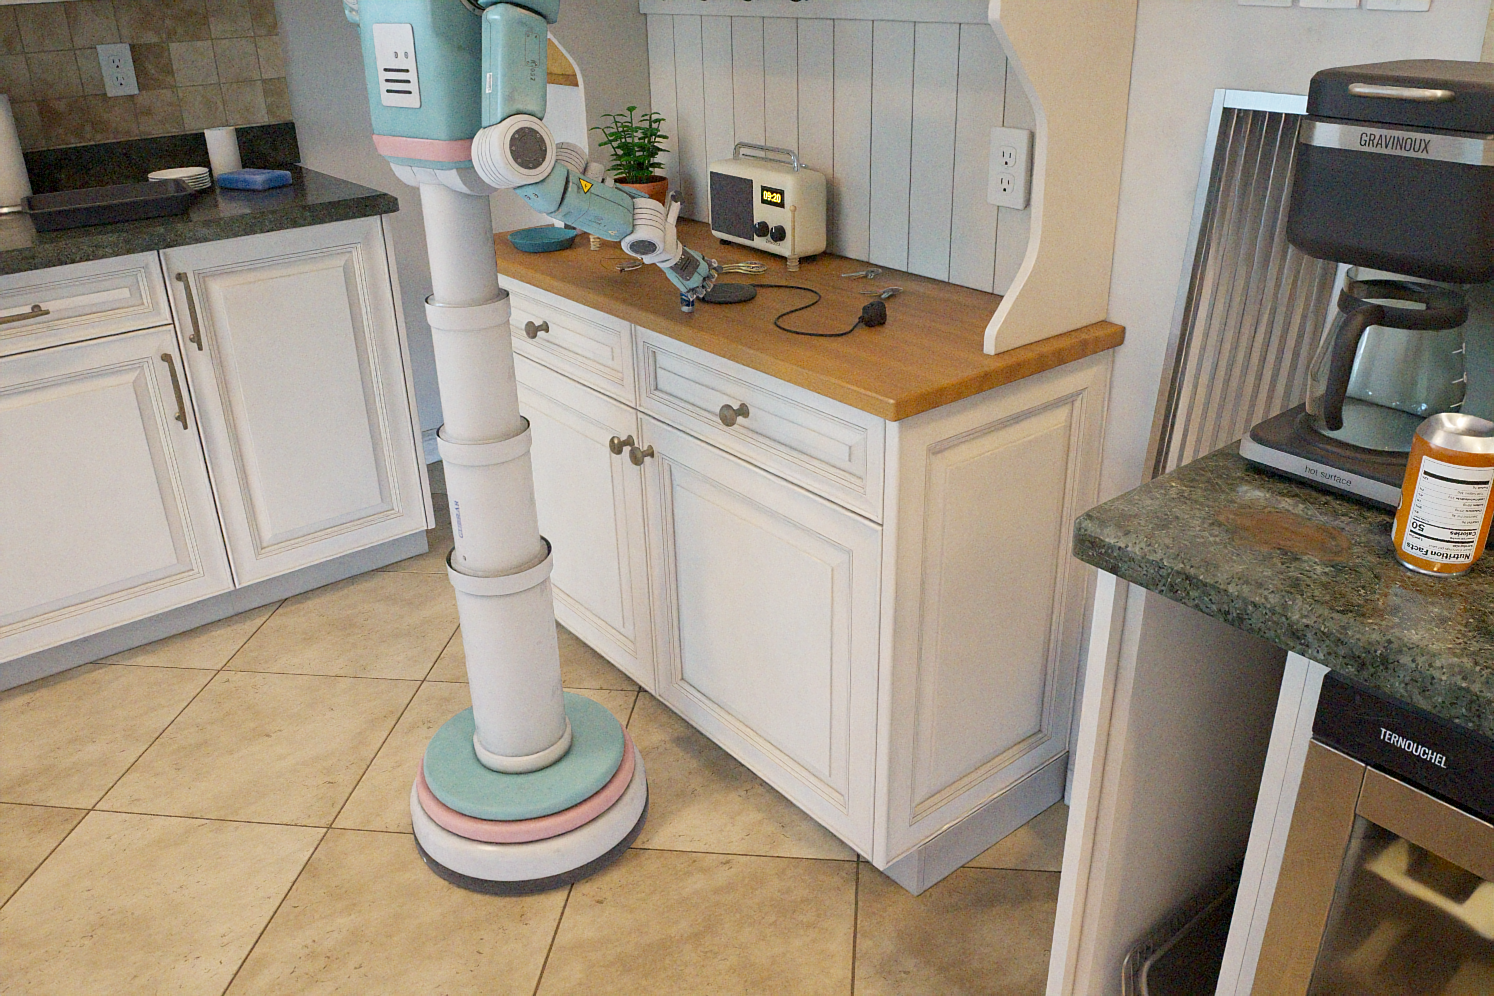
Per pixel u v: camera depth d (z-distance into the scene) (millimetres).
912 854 1793
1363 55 1307
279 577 2703
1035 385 1601
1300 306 1451
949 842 1830
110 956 1728
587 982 1679
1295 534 944
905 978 1674
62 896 1844
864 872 1874
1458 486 838
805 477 1620
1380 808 863
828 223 2077
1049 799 1997
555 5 1389
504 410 1668
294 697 2356
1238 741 1258
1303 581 874
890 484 1478
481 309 1589
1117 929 1212
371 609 2678
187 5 2676
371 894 1846
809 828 1973
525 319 2154
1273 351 1497
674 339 1735
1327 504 995
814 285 1894
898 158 1901
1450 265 879
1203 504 1001
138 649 2533
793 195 1961
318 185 2612
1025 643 1790
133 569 2410
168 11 2655
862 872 1874
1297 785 943
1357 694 855
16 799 2068
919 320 1700
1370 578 876
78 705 2339
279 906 1826
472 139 1466
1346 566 894
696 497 1855
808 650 1728
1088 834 1134
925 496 1517
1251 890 1009
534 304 2132
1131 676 1051
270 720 2284
